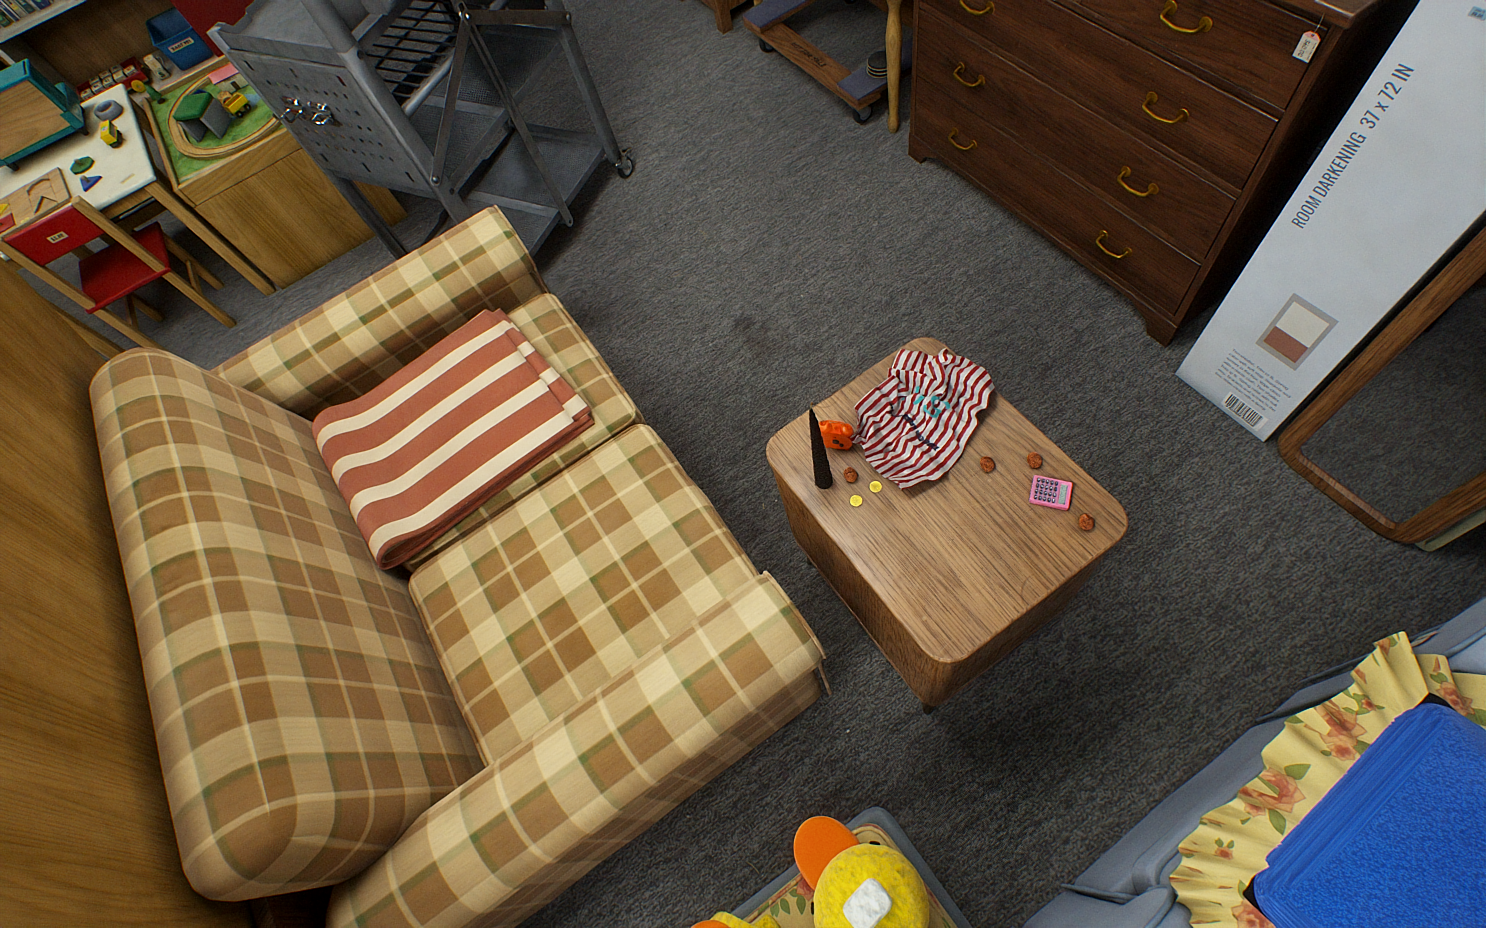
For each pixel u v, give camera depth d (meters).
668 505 1.391
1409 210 1.192
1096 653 1.542
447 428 1.518
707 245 2.279
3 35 2.736
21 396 1.087
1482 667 0.862
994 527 1.116
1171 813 1.189
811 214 2.267
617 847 1.419
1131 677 1.510
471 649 1.326
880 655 1.614
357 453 1.506
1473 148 1.080
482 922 1.225
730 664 1.082
